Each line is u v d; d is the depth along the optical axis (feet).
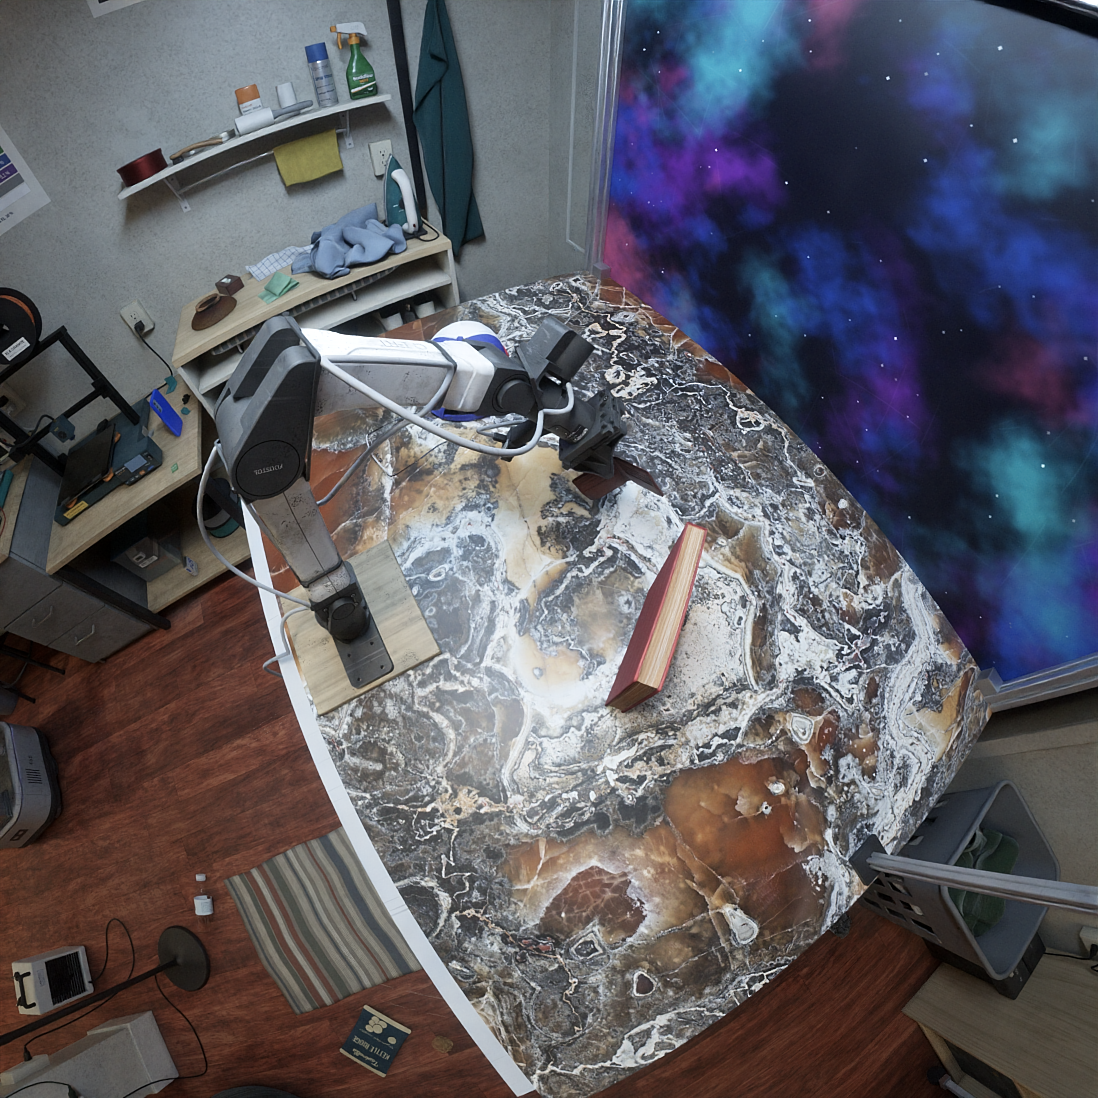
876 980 2.621
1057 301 0.891
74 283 2.403
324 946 2.966
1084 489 1.070
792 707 1.878
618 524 2.344
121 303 2.905
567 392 1.688
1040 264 0.882
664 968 1.320
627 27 1.667
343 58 2.309
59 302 2.409
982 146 0.814
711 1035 2.563
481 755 1.797
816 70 1.131
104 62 1.256
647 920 1.438
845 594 2.155
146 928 2.695
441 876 1.529
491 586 2.174
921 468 1.907
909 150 1.071
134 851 3.123
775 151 1.620
